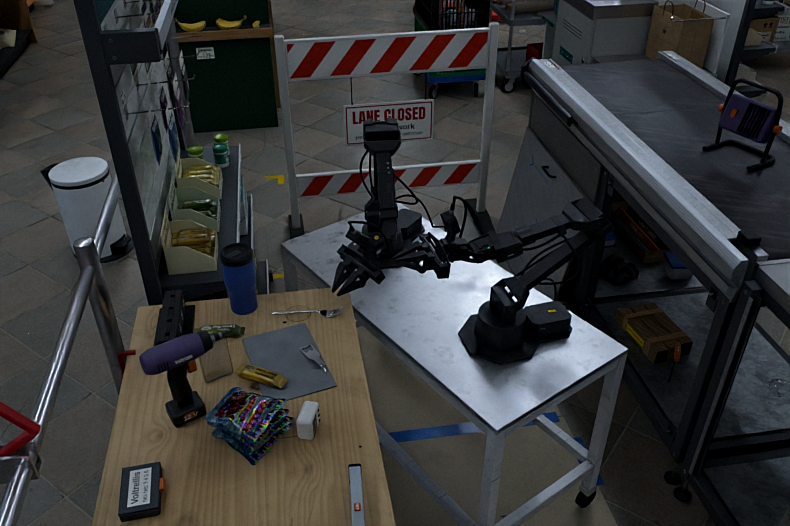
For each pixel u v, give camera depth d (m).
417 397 2.606
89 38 1.605
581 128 2.651
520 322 1.818
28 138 4.614
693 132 2.445
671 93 2.751
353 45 3.058
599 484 2.270
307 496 1.342
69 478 2.330
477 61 3.180
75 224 3.284
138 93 2.070
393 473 2.321
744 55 3.729
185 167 2.537
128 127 1.890
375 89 5.251
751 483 2.088
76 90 5.336
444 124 4.692
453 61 3.163
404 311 1.997
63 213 3.279
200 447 1.446
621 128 2.442
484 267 2.171
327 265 2.195
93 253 1.667
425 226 2.378
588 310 2.776
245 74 4.479
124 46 1.625
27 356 2.837
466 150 4.355
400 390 2.638
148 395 1.573
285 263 2.329
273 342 1.709
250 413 1.420
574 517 2.170
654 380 2.453
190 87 4.473
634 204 2.323
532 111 3.137
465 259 1.685
